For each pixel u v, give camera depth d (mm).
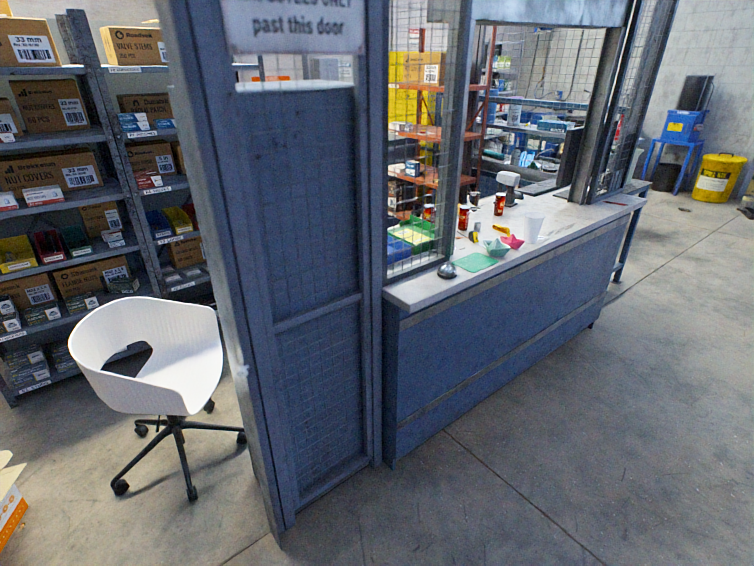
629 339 3061
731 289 3696
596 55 6717
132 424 2380
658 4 2170
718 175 5599
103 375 1600
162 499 1981
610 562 1733
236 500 1973
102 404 2517
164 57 2379
